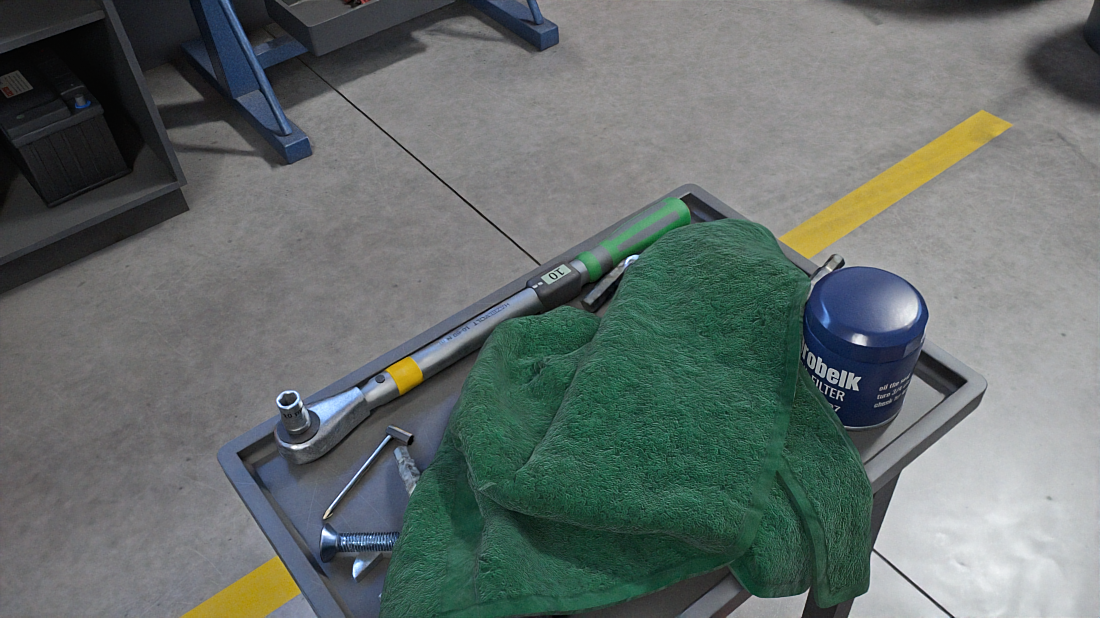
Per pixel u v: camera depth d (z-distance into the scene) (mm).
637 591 551
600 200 2032
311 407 647
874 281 614
